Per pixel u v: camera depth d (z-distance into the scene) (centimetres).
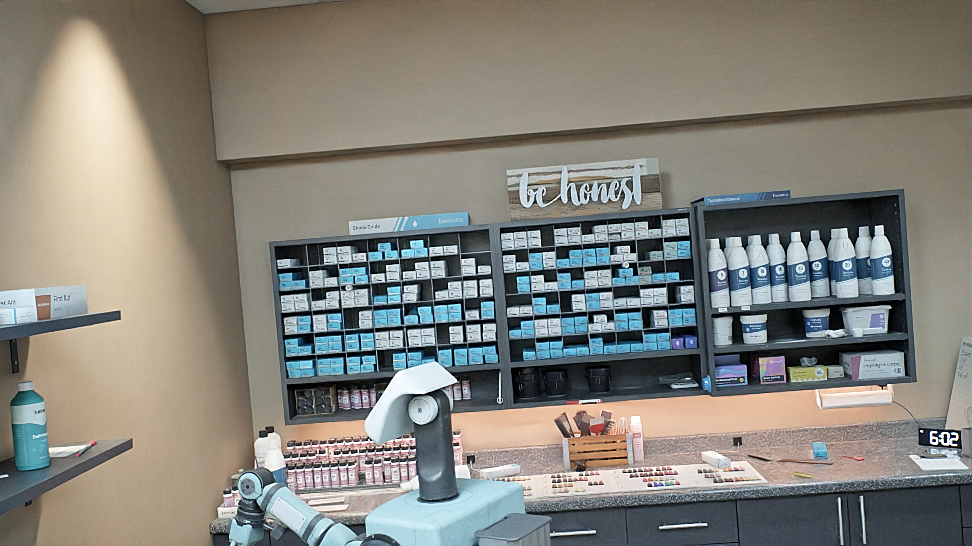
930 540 329.4
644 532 334.2
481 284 371.4
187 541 317.4
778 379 367.9
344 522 336.2
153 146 315.2
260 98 378.3
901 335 356.5
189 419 328.1
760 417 390.0
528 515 166.6
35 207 235.5
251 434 397.5
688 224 367.7
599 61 371.2
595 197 365.8
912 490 329.1
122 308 281.2
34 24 242.2
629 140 388.6
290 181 396.0
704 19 368.7
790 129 385.3
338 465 378.0
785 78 368.0
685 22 369.1
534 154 390.7
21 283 226.1
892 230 363.2
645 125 378.3
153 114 317.4
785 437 387.3
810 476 334.0
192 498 325.1
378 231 370.9
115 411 271.0
